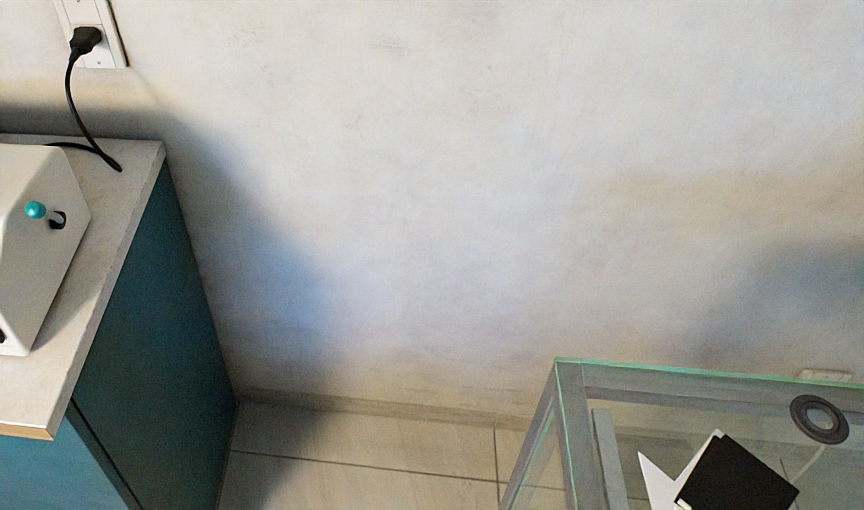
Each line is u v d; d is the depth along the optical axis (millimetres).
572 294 1166
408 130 960
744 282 1081
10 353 775
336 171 1039
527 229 1068
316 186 1069
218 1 855
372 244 1150
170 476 1149
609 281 1128
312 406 1602
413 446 1535
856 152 876
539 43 831
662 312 1165
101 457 871
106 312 861
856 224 962
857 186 914
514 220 1058
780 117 855
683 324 1180
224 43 900
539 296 1183
